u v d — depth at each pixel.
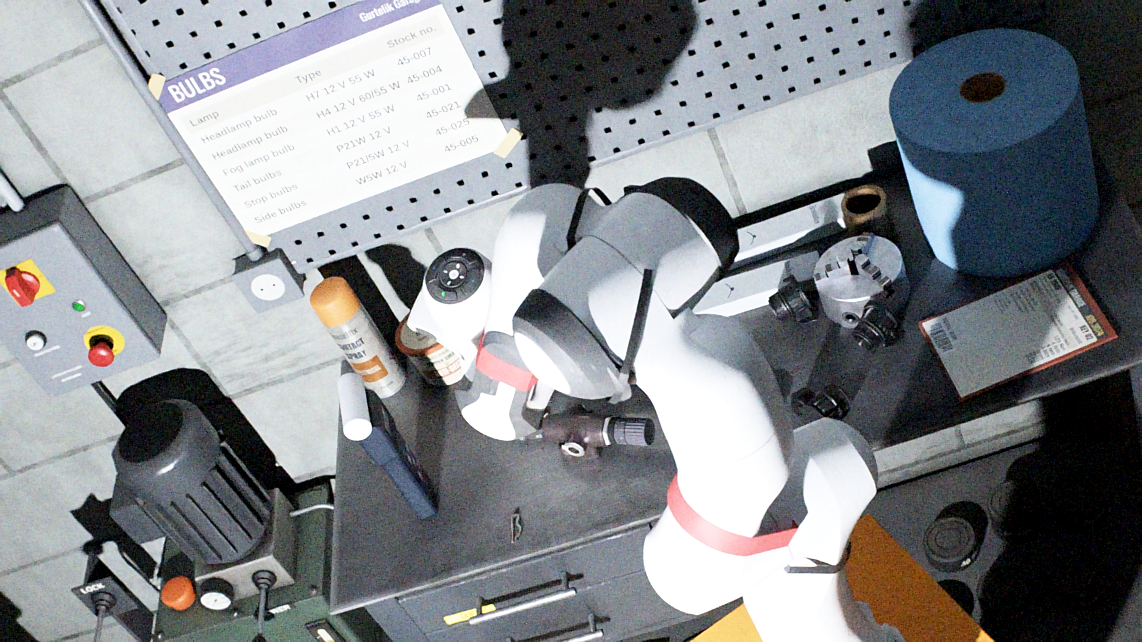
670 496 1.409
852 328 2.026
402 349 2.199
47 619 2.779
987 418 2.614
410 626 2.094
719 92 2.065
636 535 1.999
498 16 1.950
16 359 2.309
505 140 2.086
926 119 1.910
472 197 2.153
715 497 1.336
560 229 1.292
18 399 2.370
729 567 1.399
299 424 2.468
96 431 2.437
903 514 2.643
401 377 2.272
